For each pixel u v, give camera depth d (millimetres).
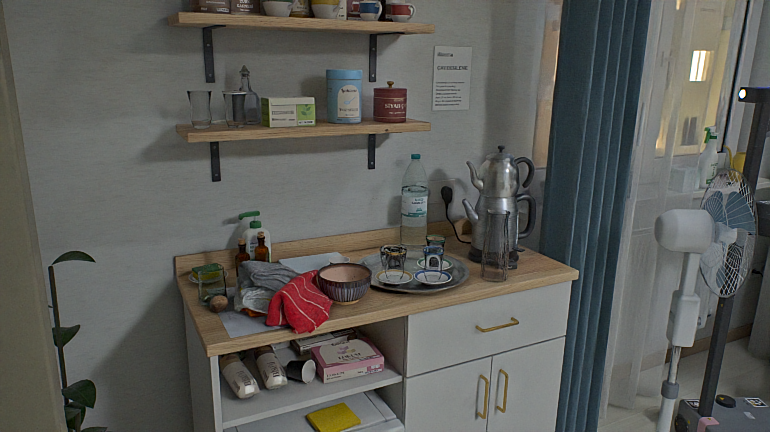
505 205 1749
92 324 1596
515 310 1695
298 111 1544
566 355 2002
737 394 2650
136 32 1469
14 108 336
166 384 1738
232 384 1466
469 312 1613
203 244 1684
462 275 1678
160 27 1491
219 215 1684
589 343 2053
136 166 1548
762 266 3139
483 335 1660
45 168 1451
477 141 2045
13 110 331
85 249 1540
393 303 1502
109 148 1506
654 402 2576
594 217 1894
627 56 1776
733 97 2809
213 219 1679
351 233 1889
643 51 1796
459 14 1885
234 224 1712
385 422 1563
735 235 1662
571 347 1983
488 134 2060
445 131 1973
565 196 1841
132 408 1708
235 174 1676
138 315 1648
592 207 1894
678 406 2549
